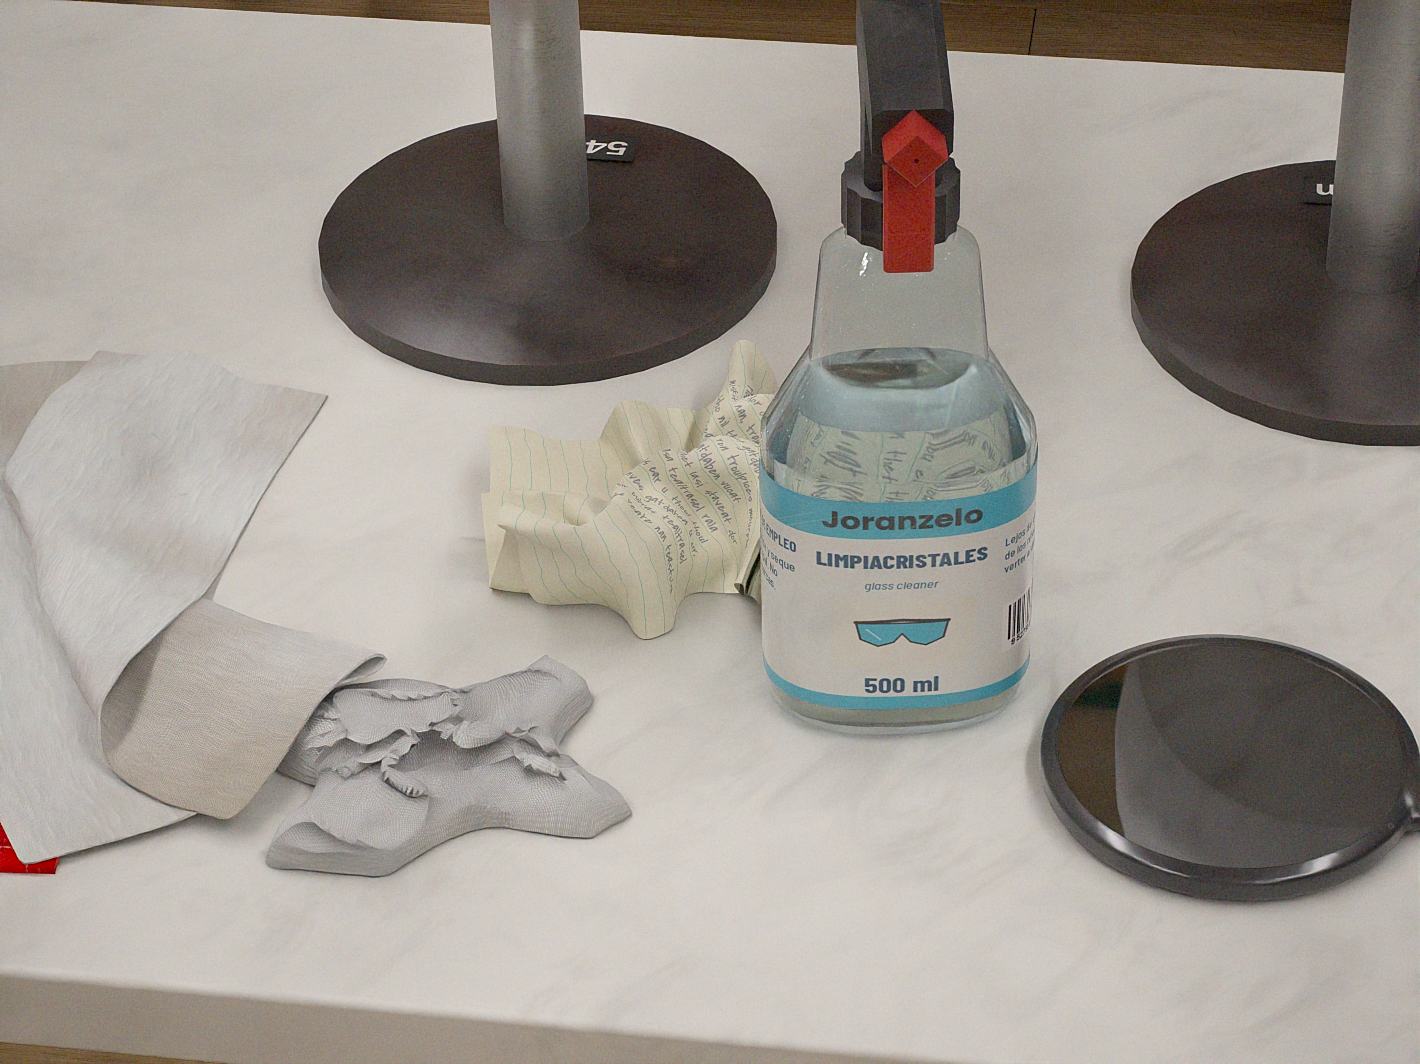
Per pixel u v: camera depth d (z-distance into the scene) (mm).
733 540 1179
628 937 1057
